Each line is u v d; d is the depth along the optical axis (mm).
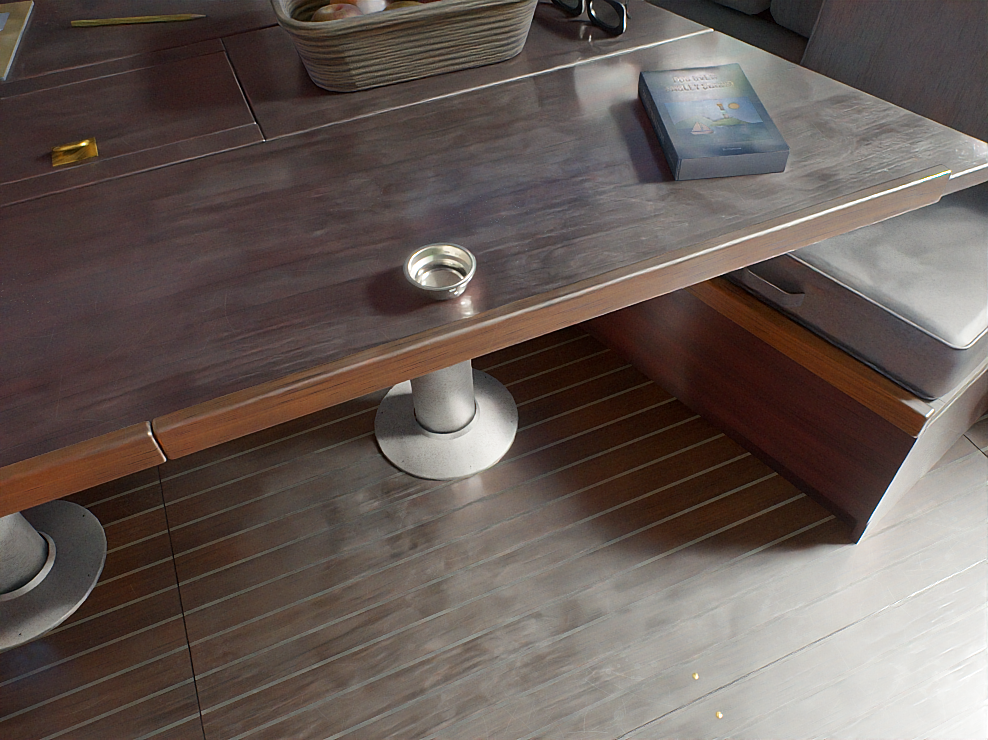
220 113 860
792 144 785
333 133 826
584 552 1290
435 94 872
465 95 868
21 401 592
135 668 1187
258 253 699
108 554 1318
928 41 1144
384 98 870
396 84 890
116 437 551
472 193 748
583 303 644
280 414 591
